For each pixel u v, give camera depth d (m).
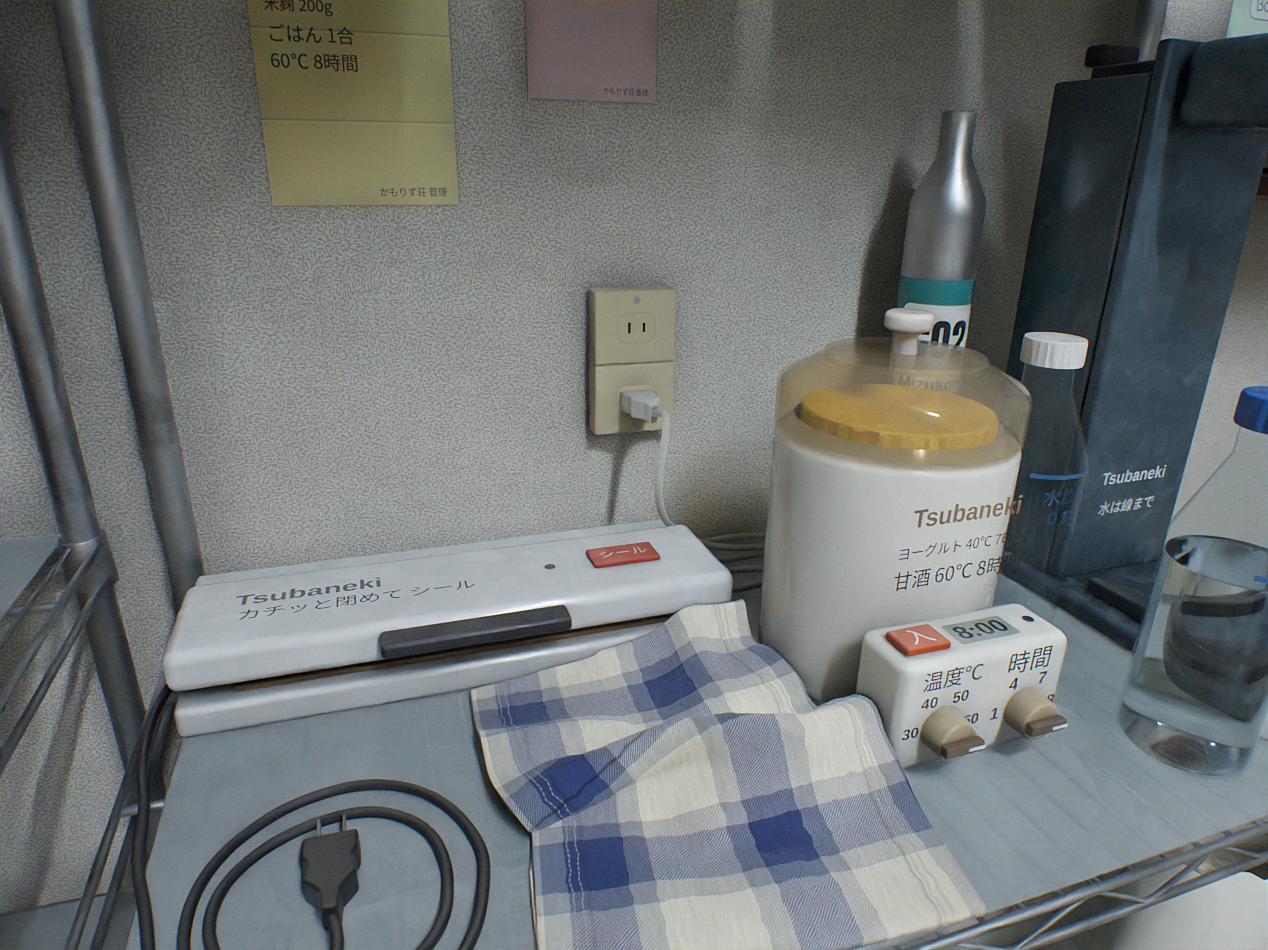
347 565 0.601
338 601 0.527
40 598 0.603
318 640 0.491
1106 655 1.043
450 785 0.782
